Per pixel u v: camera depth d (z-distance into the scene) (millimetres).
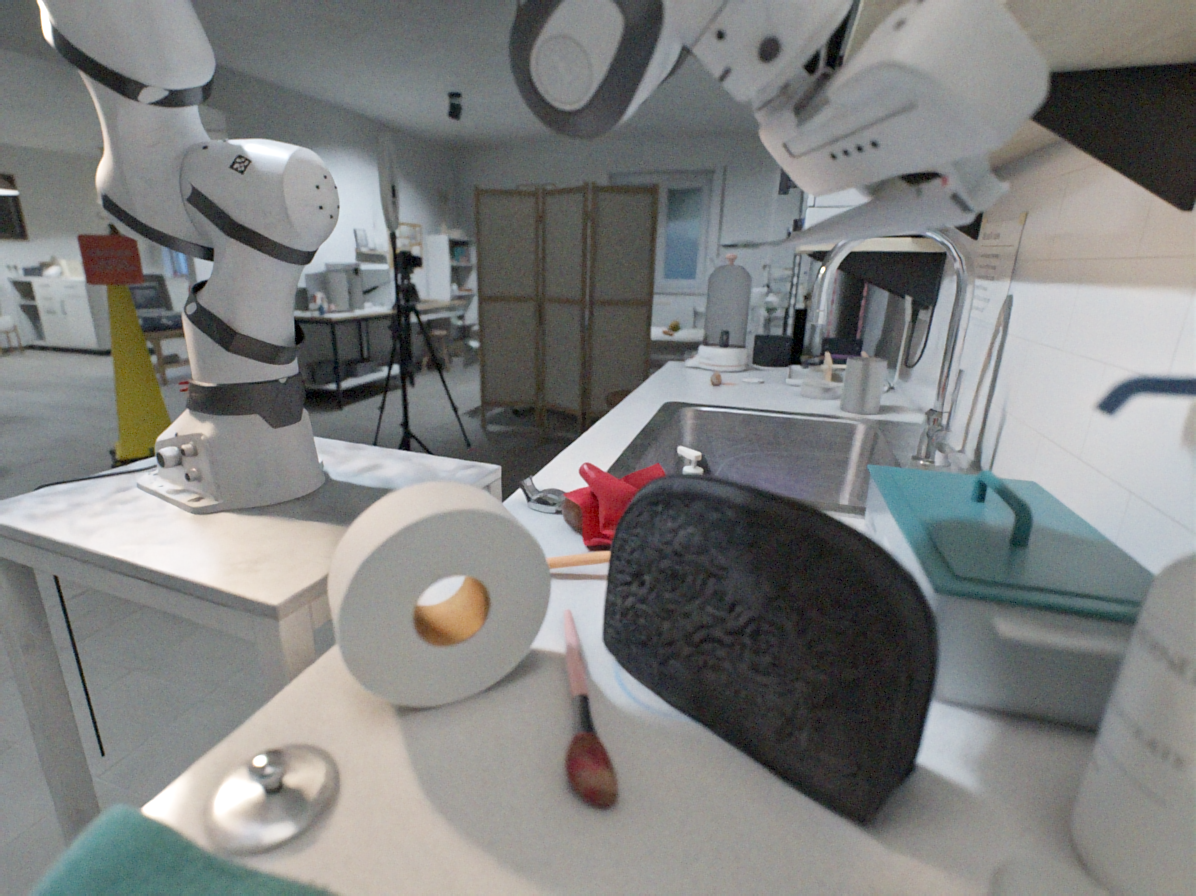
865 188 416
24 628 688
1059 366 679
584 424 4557
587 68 355
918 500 520
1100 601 369
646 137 6373
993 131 281
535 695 411
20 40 3103
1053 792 340
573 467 871
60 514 645
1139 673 269
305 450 716
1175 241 503
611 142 6541
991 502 518
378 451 874
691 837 310
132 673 1760
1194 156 477
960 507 506
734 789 339
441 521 362
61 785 746
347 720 386
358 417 4662
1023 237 823
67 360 7011
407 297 3480
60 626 1978
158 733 1539
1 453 3692
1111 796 281
